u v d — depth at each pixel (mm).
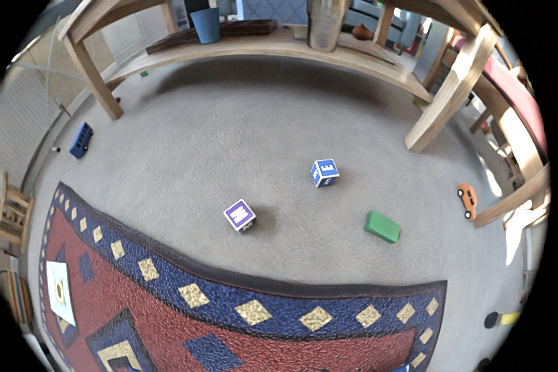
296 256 227
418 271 193
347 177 284
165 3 313
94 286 173
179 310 178
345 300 183
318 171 252
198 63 552
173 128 354
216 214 257
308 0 155
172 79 497
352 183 278
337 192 271
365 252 222
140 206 263
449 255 191
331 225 246
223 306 186
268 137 327
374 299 178
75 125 491
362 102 397
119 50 918
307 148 313
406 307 158
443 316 127
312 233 241
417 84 229
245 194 272
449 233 214
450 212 236
